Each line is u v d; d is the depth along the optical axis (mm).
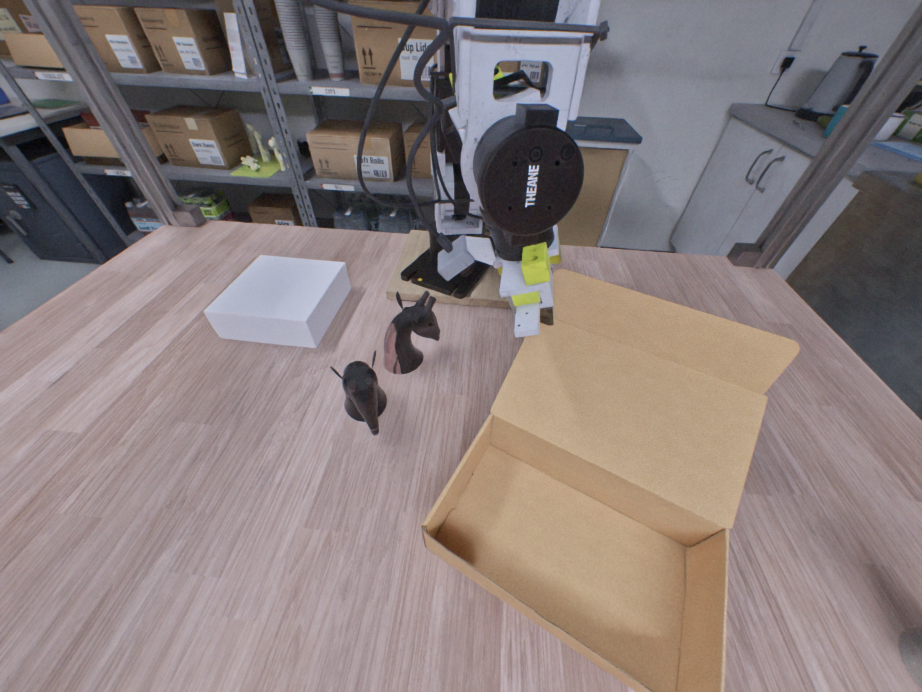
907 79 497
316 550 335
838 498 385
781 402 477
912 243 911
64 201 1897
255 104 1931
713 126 1814
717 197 1809
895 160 1117
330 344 530
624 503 352
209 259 684
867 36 1531
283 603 305
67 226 1950
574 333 388
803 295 1208
